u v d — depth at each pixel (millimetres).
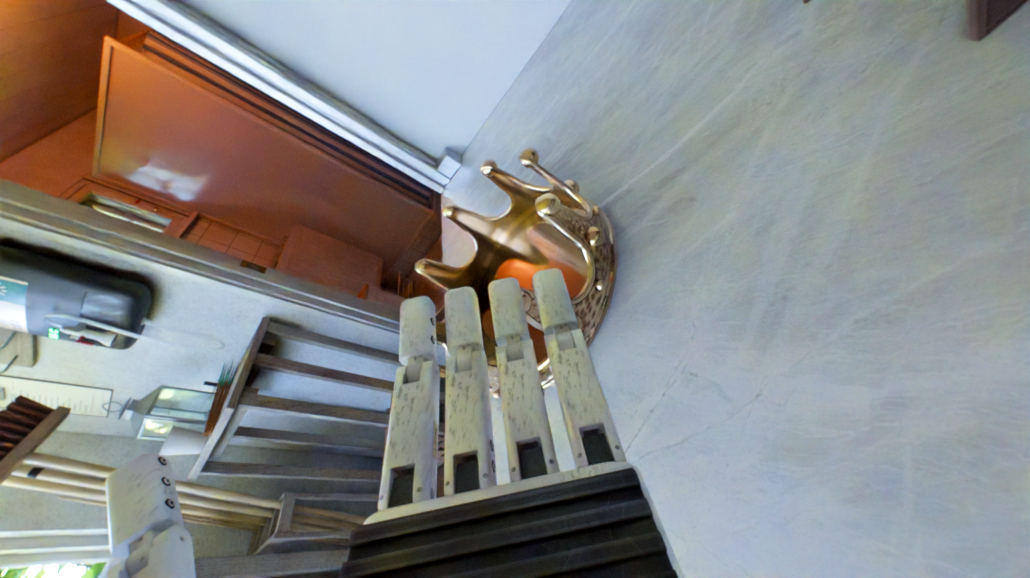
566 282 252
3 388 1193
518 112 440
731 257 173
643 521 79
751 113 193
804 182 160
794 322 144
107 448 1476
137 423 1102
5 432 981
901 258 127
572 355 129
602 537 78
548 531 80
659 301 195
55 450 1385
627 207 239
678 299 187
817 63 175
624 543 75
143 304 993
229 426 1139
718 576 134
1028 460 94
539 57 451
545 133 366
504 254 333
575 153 311
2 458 968
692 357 171
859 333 128
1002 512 94
